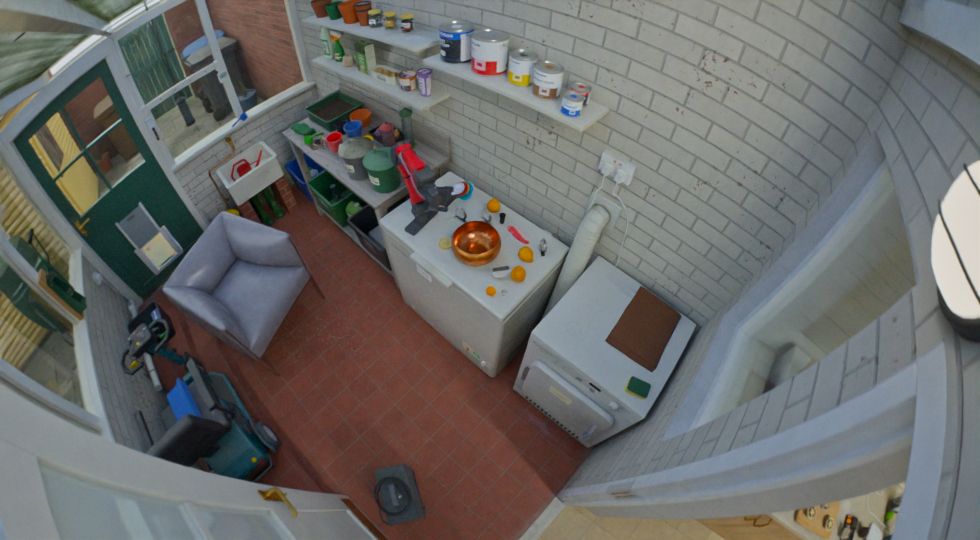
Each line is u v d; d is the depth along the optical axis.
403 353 2.346
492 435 2.055
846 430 0.283
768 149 0.897
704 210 1.219
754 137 0.912
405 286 2.276
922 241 0.259
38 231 1.674
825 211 0.763
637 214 1.473
